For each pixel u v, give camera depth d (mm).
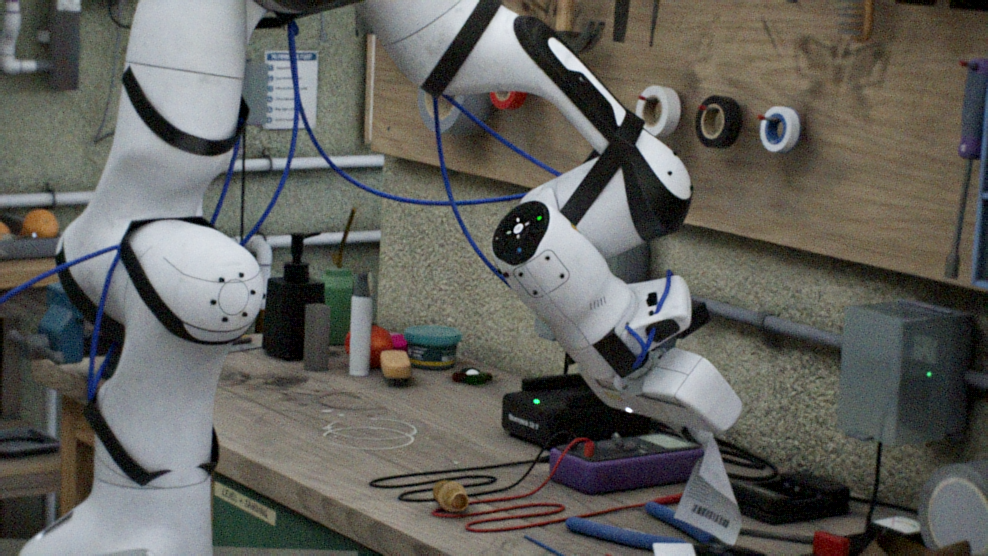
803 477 2559
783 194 2661
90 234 2141
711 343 2849
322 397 2988
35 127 4914
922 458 2557
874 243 2540
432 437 2800
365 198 5413
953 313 2441
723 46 2734
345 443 2749
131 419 2118
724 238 2816
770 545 2398
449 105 3188
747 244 2781
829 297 2665
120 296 2099
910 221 2492
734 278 2805
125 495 2132
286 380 3080
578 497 2554
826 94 2591
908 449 2574
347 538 2517
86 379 3039
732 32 2719
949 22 2427
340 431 2808
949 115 2435
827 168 2596
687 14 2786
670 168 2214
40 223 4537
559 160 3022
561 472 2598
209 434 2165
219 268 2047
